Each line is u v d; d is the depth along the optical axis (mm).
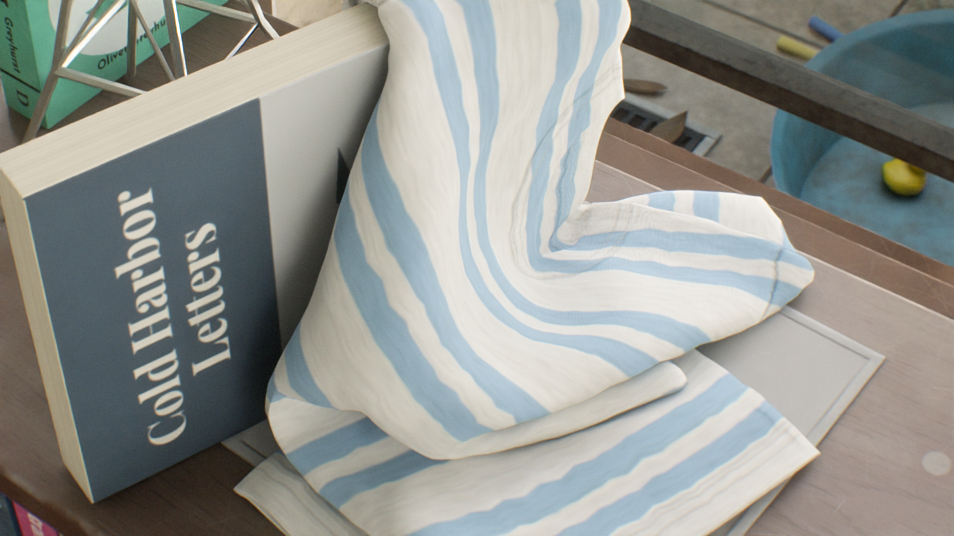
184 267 638
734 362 738
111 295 623
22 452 706
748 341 747
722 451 694
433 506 657
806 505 677
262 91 617
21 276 623
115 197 599
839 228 1008
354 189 642
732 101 2787
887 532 664
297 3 1020
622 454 685
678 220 778
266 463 693
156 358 656
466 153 658
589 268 751
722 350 744
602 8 686
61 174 584
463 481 673
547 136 716
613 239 772
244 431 713
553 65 682
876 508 674
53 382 649
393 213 634
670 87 2817
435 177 639
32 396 730
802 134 2584
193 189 619
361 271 637
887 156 2668
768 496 680
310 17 1038
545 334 700
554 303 726
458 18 646
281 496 676
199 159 613
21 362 745
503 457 692
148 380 660
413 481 671
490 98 665
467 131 657
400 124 631
